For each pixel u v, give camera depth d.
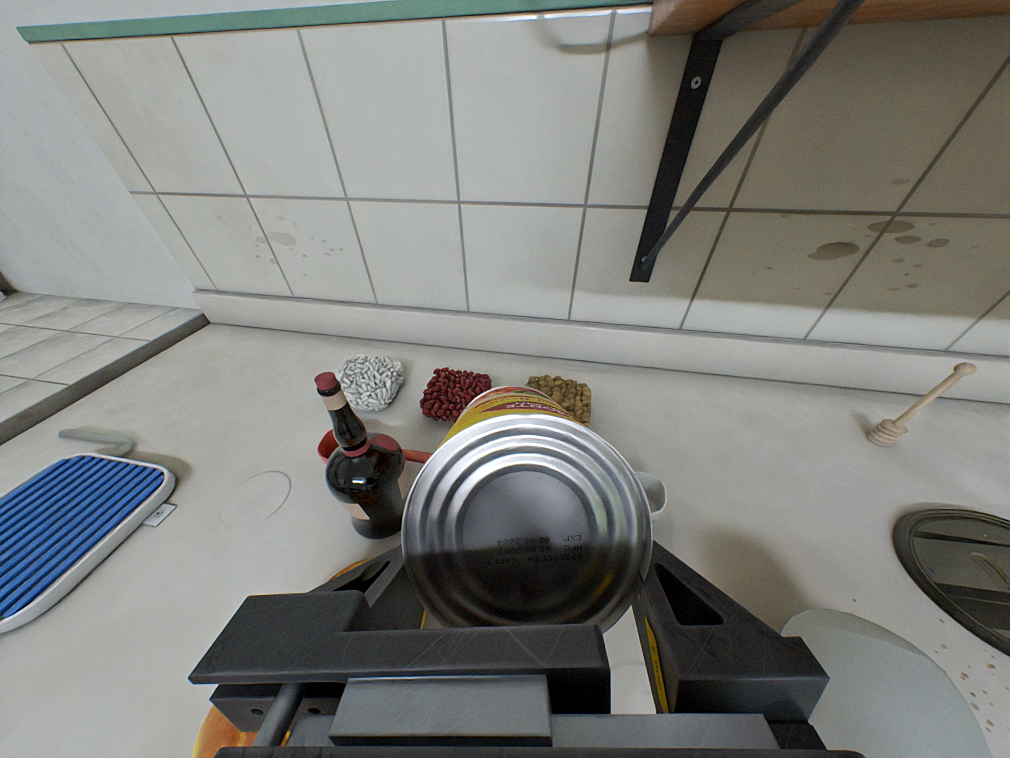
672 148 0.314
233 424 0.396
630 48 0.278
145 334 0.524
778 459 0.346
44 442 0.379
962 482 0.322
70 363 0.465
